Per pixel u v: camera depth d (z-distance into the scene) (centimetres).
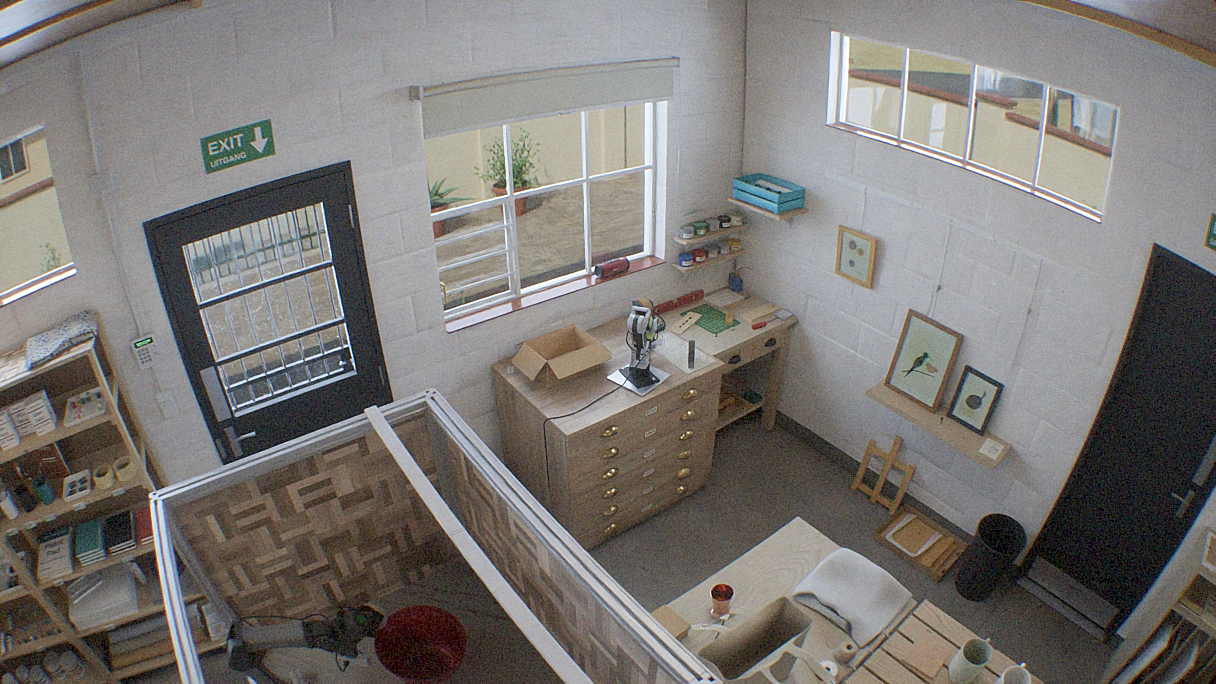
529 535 154.4
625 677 135.6
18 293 176.6
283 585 176.1
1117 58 167.1
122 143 183.6
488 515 178.3
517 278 331.6
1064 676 218.6
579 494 303.4
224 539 157.7
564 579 144.9
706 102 342.4
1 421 159.8
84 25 132.7
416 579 208.9
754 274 400.5
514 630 192.2
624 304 369.2
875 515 343.5
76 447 209.0
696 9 311.2
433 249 286.5
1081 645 231.2
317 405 281.7
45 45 134.9
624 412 295.8
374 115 243.6
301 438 162.1
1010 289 253.8
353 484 178.5
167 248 212.0
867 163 302.8
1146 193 177.3
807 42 304.8
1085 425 231.3
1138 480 211.8
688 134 344.4
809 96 318.3
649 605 301.8
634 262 371.6
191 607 262.1
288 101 219.5
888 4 254.7
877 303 326.4
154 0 142.9
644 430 311.5
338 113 234.0
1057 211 220.4
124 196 192.4
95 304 199.4
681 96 330.9
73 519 215.9
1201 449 177.1
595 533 324.4
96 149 177.3
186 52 185.1
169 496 138.8
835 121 319.9
